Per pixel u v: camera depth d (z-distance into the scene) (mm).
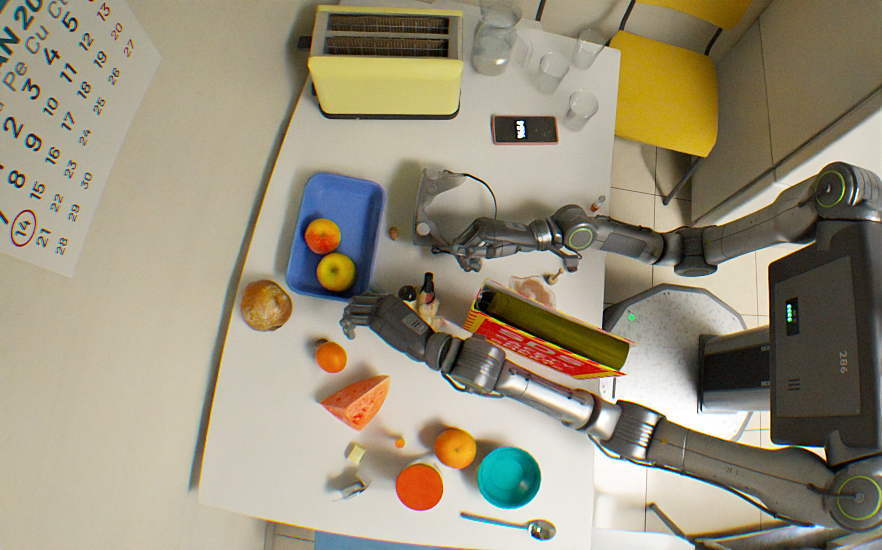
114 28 428
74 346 387
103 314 447
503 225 974
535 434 924
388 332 753
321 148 1030
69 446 355
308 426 769
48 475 313
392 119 1114
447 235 1055
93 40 395
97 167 429
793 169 1498
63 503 327
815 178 982
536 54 1354
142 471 500
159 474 546
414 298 908
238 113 813
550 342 766
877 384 683
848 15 1394
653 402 1471
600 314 1096
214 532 713
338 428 790
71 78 369
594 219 1085
